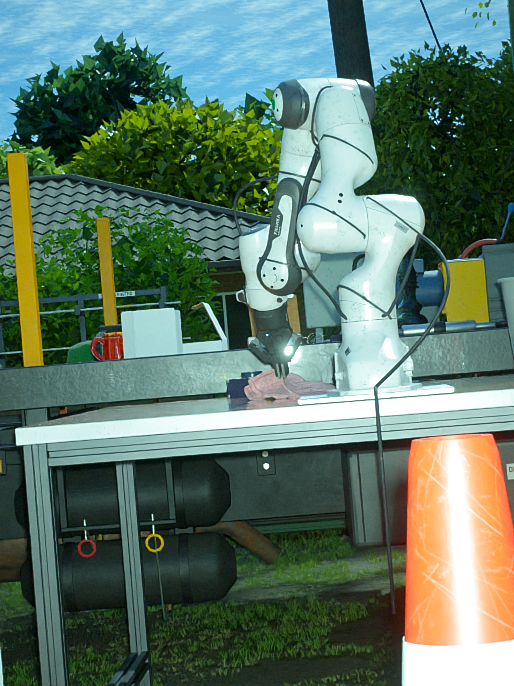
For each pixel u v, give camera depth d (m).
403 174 11.709
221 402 4.043
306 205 3.391
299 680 5.138
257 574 7.658
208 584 5.336
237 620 6.424
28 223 4.933
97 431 3.289
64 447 3.302
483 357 4.876
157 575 5.329
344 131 3.436
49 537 3.303
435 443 1.077
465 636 1.059
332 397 3.277
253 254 3.833
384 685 4.931
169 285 13.951
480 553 1.065
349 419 3.273
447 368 4.878
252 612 6.544
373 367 3.293
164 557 5.342
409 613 1.088
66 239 14.228
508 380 3.903
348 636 5.857
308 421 3.267
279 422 3.270
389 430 3.279
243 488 5.664
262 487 5.663
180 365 4.891
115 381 4.894
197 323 14.567
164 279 14.031
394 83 12.144
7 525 5.676
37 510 3.311
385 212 3.380
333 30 13.004
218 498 5.350
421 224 3.406
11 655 6.044
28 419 4.917
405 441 5.337
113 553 5.361
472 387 3.556
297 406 3.269
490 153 12.099
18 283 4.932
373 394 3.273
